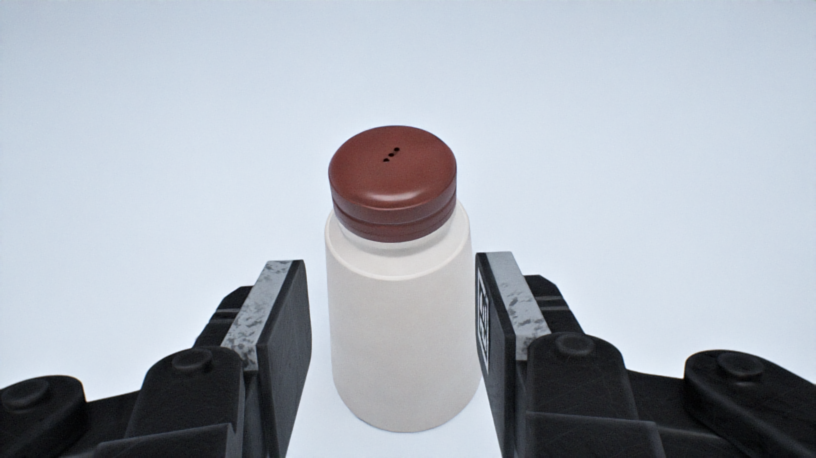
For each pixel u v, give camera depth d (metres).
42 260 0.312
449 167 0.181
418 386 0.219
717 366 0.076
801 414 0.068
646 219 0.313
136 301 0.290
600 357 0.081
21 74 0.442
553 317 0.102
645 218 0.313
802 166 0.336
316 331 0.273
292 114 0.392
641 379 0.084
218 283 0.296
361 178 0.177
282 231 0.318
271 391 0.091
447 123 0.378
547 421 0.060
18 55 0.462
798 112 0.370
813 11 0.456
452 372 0.223
